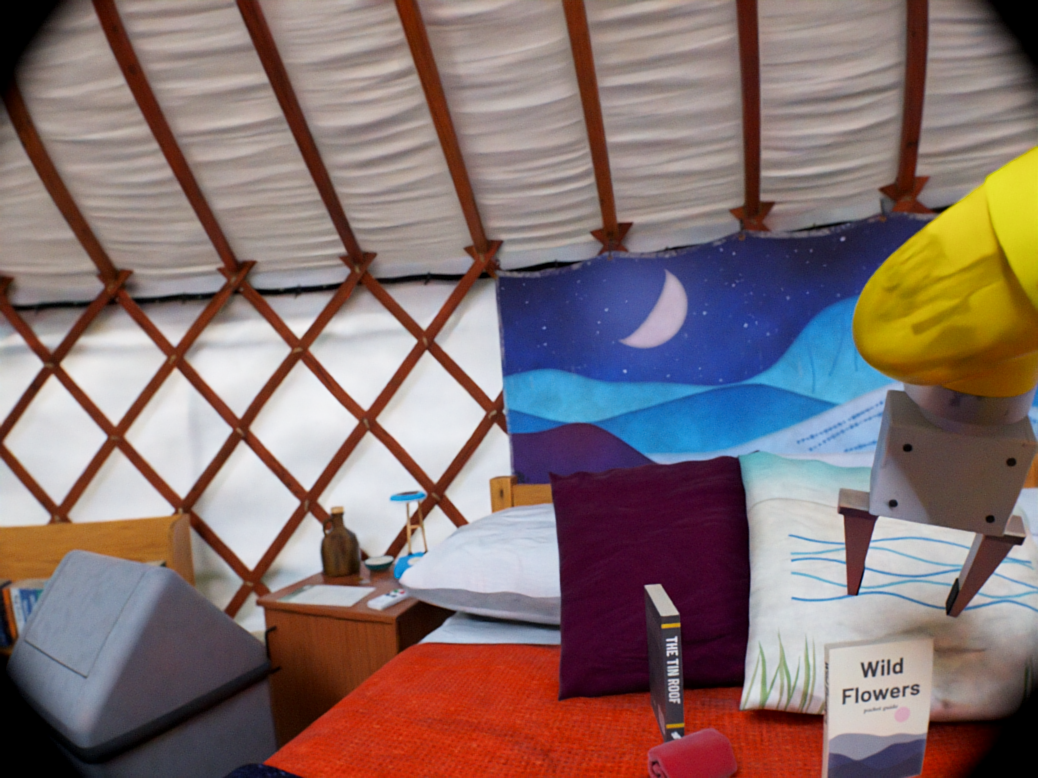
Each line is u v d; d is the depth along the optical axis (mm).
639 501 884
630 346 1467
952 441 304
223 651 828
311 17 1033
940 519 331
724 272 1390
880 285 262
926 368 246
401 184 1445
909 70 1016
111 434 1556
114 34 951
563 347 1522
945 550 643
